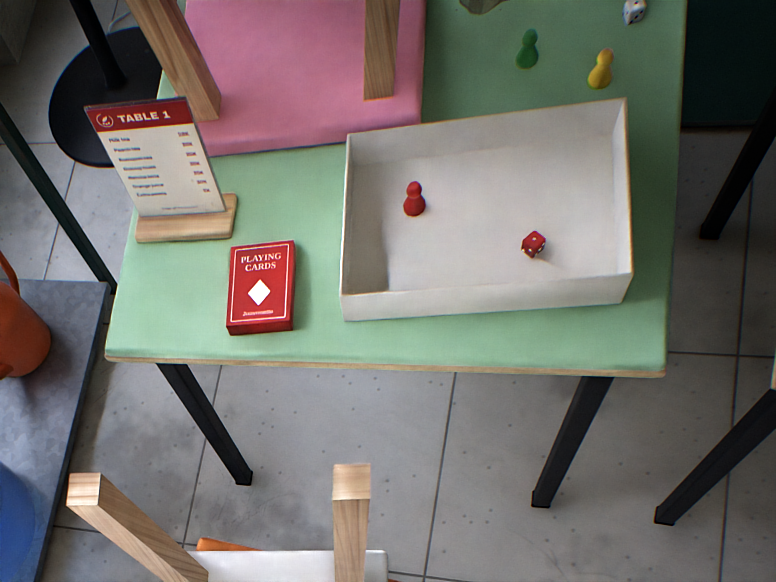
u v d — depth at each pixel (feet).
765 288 3.767
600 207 2.350
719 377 3.726
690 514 3.620
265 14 2.751
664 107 2.382
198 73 2.517
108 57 4.719
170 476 4.354
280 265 2.527
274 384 4.320
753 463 3.601
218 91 2.689
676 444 3.706
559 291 2.240
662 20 2.450
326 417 4.196
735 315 3.774
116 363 4.617
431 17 2.672
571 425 2.868
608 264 2.304
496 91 2.542
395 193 2.540
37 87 5.289
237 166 2.735
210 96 2.619
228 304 2.543
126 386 4.562
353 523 2.164
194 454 4.347
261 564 2.975
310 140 2.634
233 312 2.531
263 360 2.572
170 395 4.473
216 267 2.661
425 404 4.070
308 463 4.161
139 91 4.904
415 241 2.482
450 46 2.626
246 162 2.729
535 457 3.862
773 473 3.569
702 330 3.797
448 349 2.380
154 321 2.675
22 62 5.379
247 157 2.733
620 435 3.782
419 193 2.422
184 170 2.473
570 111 2.321
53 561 4.419
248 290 2.536
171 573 2.757
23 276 4.946
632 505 3.694
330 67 2.628
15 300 4.226
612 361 2.248
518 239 2.394
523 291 2.254
